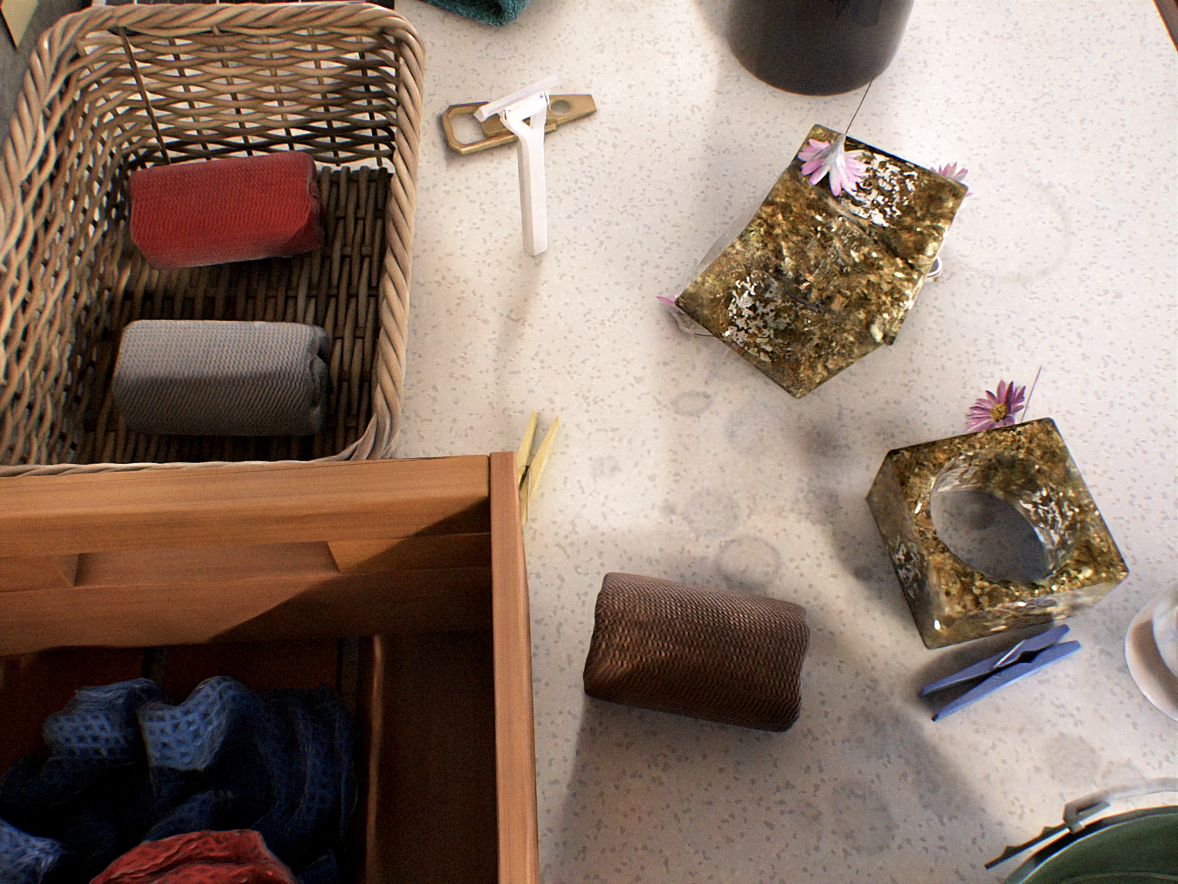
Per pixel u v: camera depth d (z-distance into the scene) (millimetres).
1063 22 706
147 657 494
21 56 645
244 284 590
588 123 660
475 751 474
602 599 460
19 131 518
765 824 470
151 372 502
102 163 592
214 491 385
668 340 587
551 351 582
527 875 327
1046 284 607
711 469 550
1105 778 481
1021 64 688
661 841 466
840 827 470
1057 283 608
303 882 427
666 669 449
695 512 539
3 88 620
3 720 478
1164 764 484
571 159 646
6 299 499
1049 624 514
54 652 492
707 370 578
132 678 487
